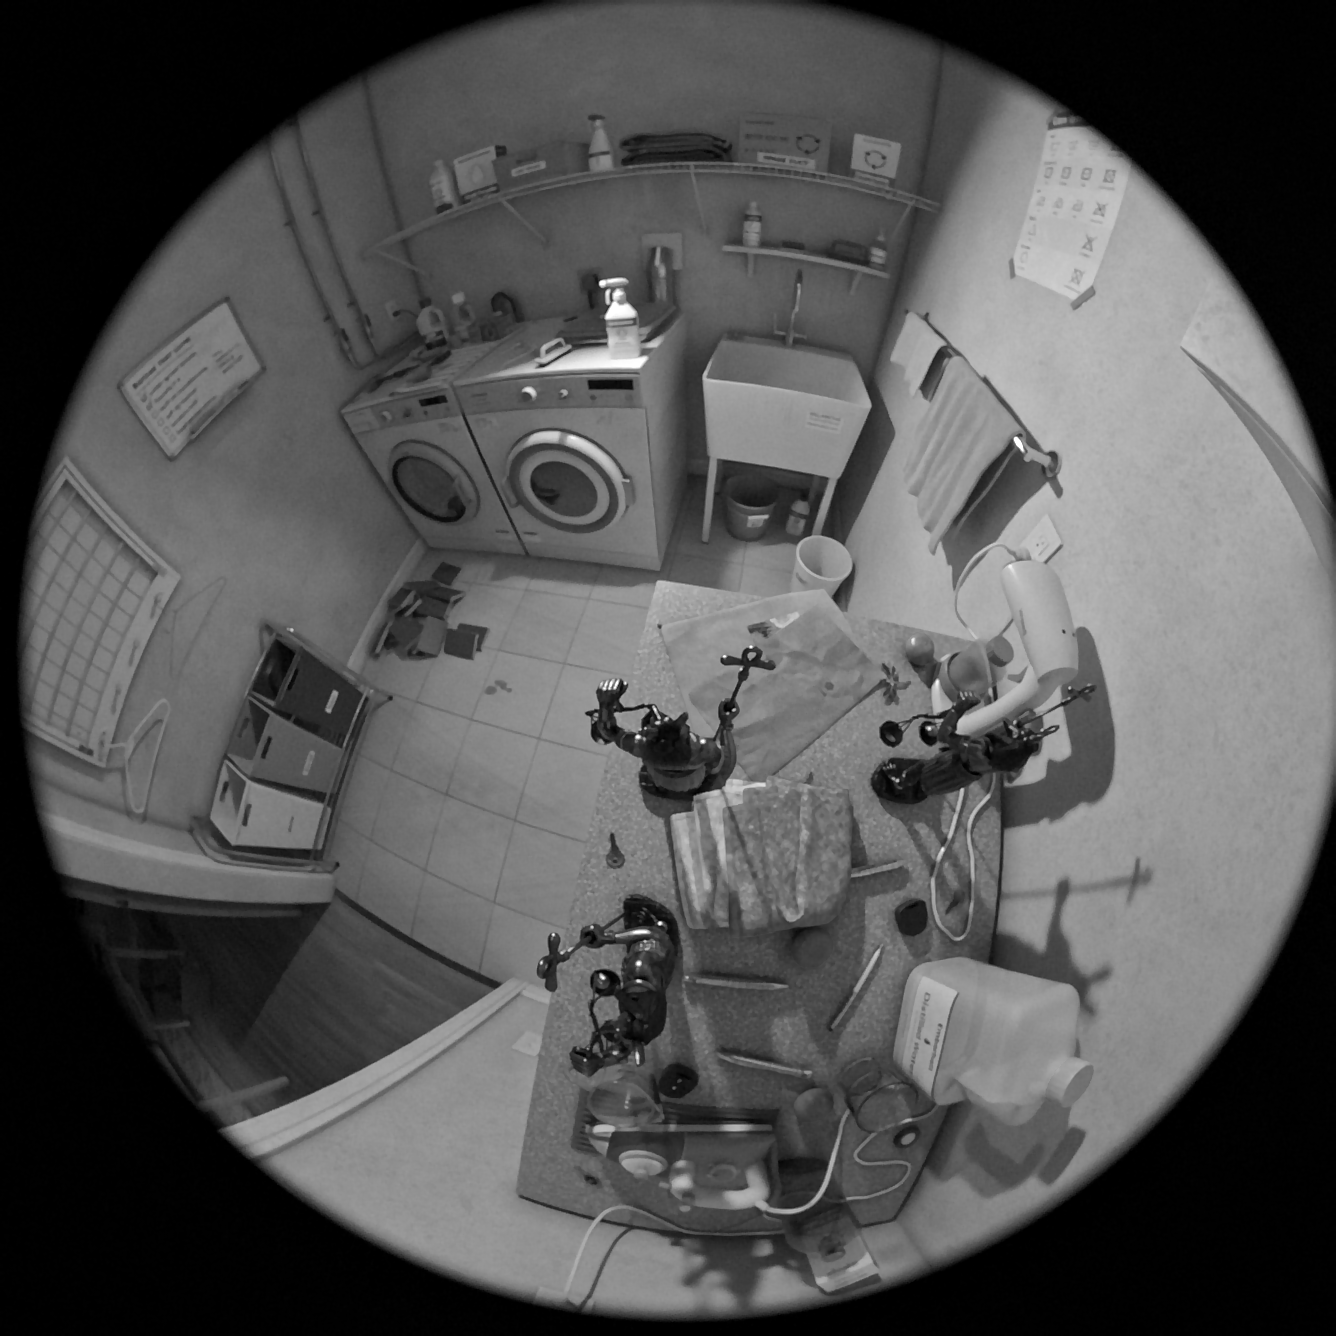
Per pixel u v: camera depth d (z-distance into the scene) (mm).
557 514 1469
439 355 1061
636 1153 201
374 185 502
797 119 379
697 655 565
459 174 563
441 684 1531
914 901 384
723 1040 326
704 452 1978
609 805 470
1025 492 476
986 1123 155
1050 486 409
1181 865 130
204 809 656
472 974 990
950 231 503
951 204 442
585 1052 178
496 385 981
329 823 1209
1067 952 226
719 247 992
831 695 532
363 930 1011
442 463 1262
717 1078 298
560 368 928
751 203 758
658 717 276
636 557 1698
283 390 750
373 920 1037
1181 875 125
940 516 679
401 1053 397
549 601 1719
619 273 1139
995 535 573
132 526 328
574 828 1274
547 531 1634
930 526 716
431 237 882
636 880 427
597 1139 219
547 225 923
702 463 2035
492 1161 220
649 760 273
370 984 899
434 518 1584
